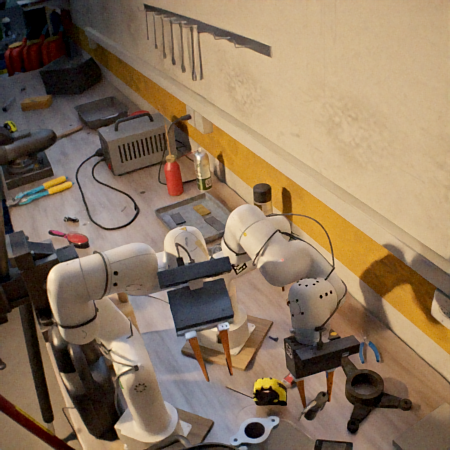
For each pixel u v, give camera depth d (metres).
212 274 0.861
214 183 2.264
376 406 1.307
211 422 1.258
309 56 1.404
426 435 1.195
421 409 1.293
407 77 1.115
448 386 1.350
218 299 0.907
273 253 1.035
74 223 2.031
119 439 1.211
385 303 1.520
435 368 1.411
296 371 1.033
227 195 2.176
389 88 1.179
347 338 1.005
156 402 1.099
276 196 1.894
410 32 1.053
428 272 1.235
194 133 2.414
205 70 2.052
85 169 2.425
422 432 1.203
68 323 0.887
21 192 2.201
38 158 2.393
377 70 1.190
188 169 2.380
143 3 2.423
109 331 1.090
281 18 1.450
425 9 0.992
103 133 2.297
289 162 1.642
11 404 1.160
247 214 1.076
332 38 1.287
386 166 1.296
